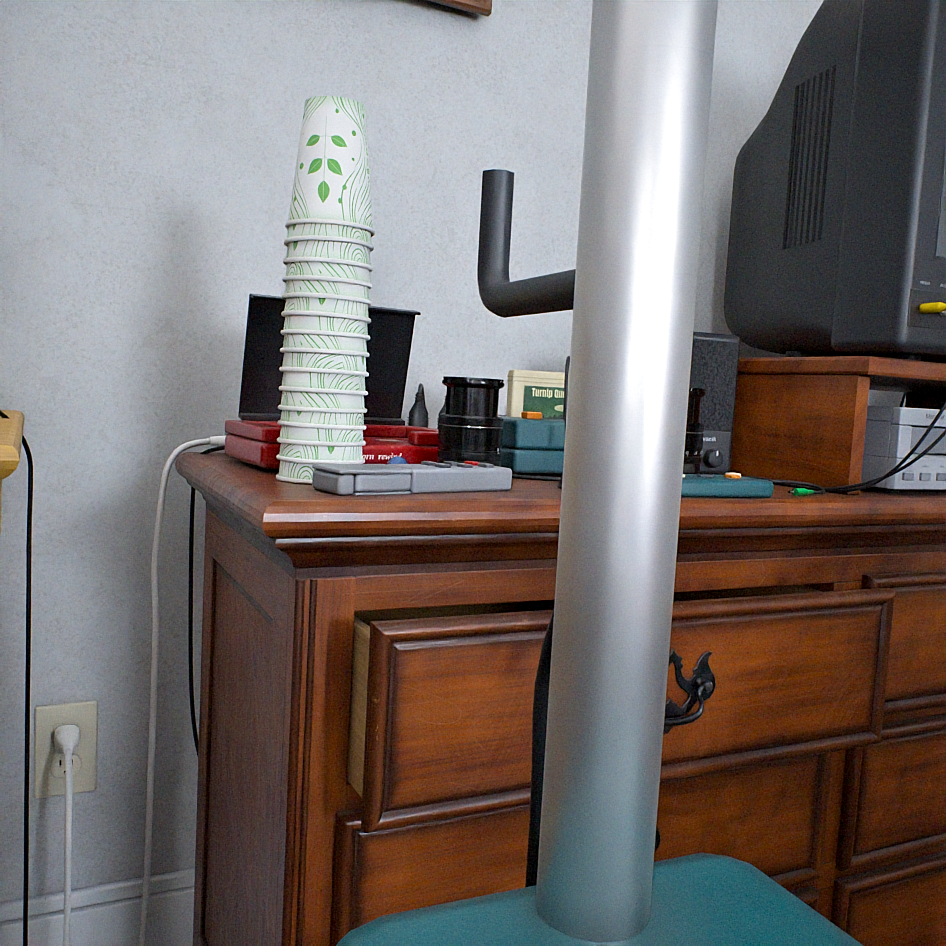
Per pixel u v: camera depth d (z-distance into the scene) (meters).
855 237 1.009
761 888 0.270
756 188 1.248
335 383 0.787
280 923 0.742
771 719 0.860
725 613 0.818
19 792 1.080
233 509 0.761
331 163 0.773
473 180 1.259
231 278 1.128
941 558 1.053
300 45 1.137
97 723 1.107
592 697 0.234
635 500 0.229
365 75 1.177
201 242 1.108
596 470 0.231
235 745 0.931
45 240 1.033
